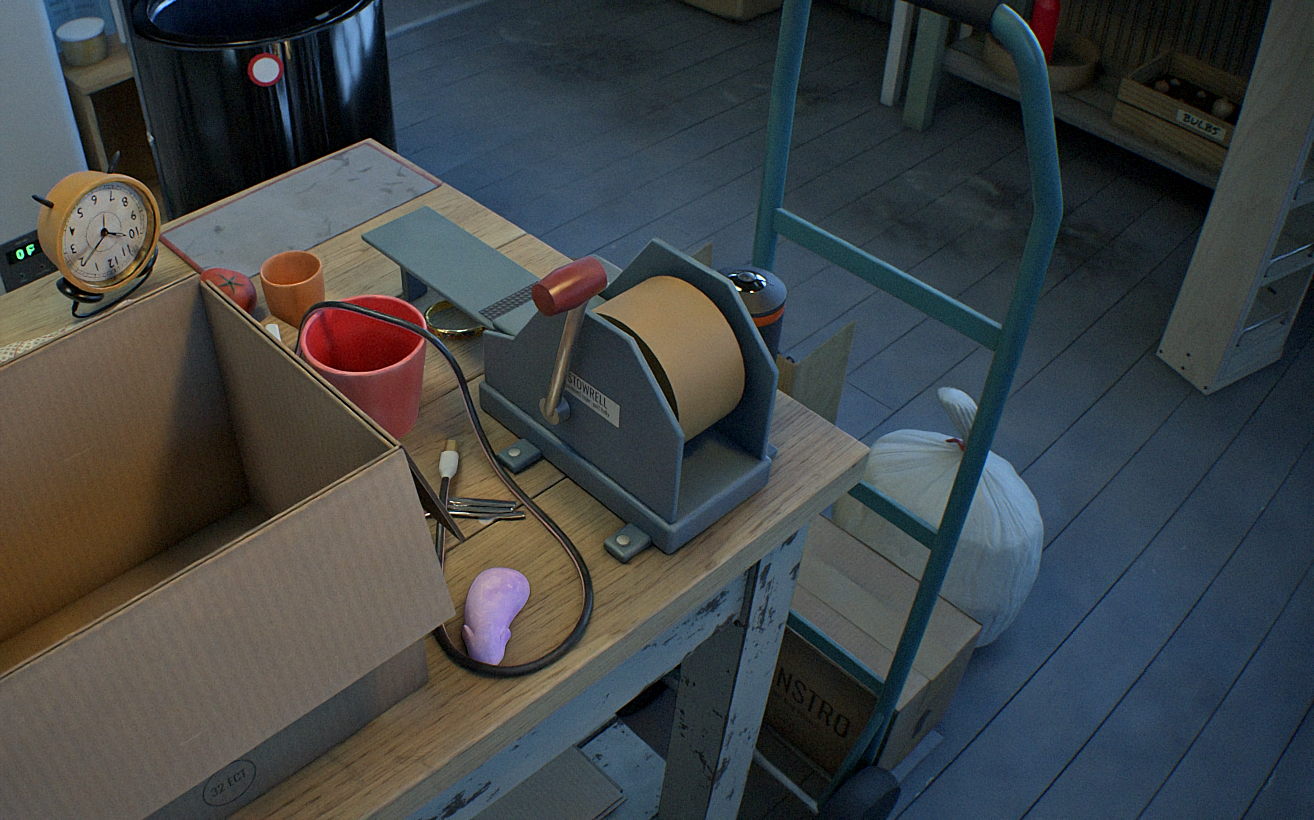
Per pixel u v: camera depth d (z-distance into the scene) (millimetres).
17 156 2368
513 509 930
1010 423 2148
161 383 825
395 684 775
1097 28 3010
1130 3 2887
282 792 743
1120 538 1902
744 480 894
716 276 854
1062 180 2821
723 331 842
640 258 918
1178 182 2795
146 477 860
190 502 903
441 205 1287
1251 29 2620
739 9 3594
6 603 831
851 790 1384
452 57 3553
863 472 965
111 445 823
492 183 2949
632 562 876
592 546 891
